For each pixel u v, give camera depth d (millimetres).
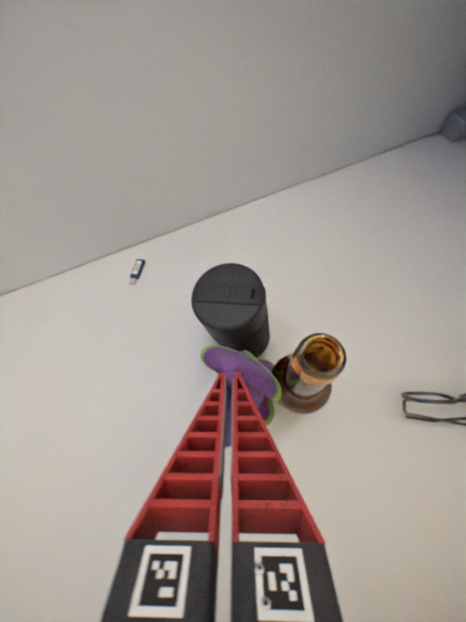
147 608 84
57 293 508
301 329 390
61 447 390
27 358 463
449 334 350
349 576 278
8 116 289
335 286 406
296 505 109
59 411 413
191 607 84
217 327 242
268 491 124
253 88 334
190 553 96
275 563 92
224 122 361
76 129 319
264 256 452
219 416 154
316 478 316
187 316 435
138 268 483
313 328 387
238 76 318
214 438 142
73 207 409
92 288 497
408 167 467
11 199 370
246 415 167
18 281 515
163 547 97
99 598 311
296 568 91
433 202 430
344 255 424
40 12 233
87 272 515
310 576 89
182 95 319
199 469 137
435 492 291
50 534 347
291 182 492
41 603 320
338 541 290
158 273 481
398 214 434
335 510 301
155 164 386
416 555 274
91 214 429
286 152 431
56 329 476
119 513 342
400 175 463
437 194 435
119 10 245
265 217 484
